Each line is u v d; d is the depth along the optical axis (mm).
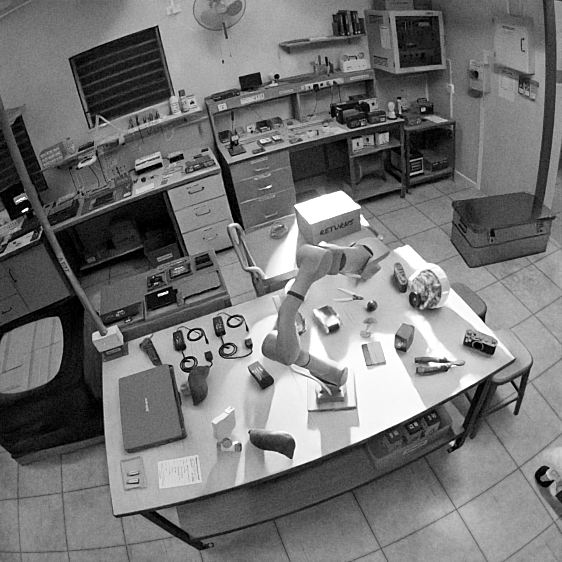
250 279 3059
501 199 2780
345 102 3290
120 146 3125
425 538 1417
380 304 1598
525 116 2603
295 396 1327
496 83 2759
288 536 1554
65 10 2255
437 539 1396
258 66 3144
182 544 1554
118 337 1546
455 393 1214
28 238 2676
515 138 2829
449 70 3254
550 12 1840
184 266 1896
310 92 3410
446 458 1720
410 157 3533
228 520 1464
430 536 1418
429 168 3706
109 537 1575
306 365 1049
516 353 1606
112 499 1068
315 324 1573
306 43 3137
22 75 2421
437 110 3764
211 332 1625
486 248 2644
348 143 3140
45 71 2497
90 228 3459
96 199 2895
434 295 1441
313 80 3156
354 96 3441
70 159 2855
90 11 2354
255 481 1102
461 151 3656
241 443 1191
